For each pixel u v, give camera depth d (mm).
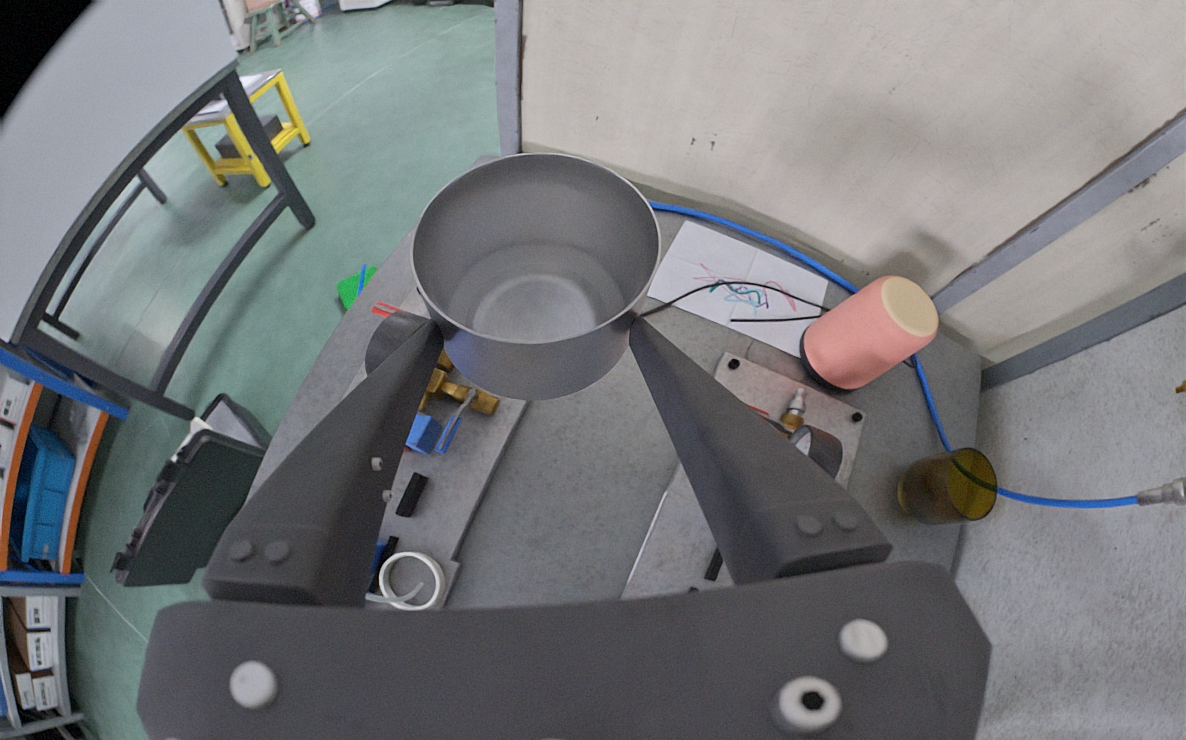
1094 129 207
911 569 59
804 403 437
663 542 381
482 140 1389
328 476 66
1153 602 215
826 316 425
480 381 178
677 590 374
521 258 206
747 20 262
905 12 200
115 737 529
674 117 406
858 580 55
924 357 506
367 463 75
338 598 55
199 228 1075
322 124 1284
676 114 401
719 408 103
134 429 889
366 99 1354
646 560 375
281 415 1048
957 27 191
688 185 508
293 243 1157
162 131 383
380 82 1392
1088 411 361
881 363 392
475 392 345
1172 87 104
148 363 943
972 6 163
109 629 687
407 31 1529
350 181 1249
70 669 520
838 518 72
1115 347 337
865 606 52
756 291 474
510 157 127
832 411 442
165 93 303
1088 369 373
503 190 143
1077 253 350
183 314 1011
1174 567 207
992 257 420
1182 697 142
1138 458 282
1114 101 165
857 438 441
